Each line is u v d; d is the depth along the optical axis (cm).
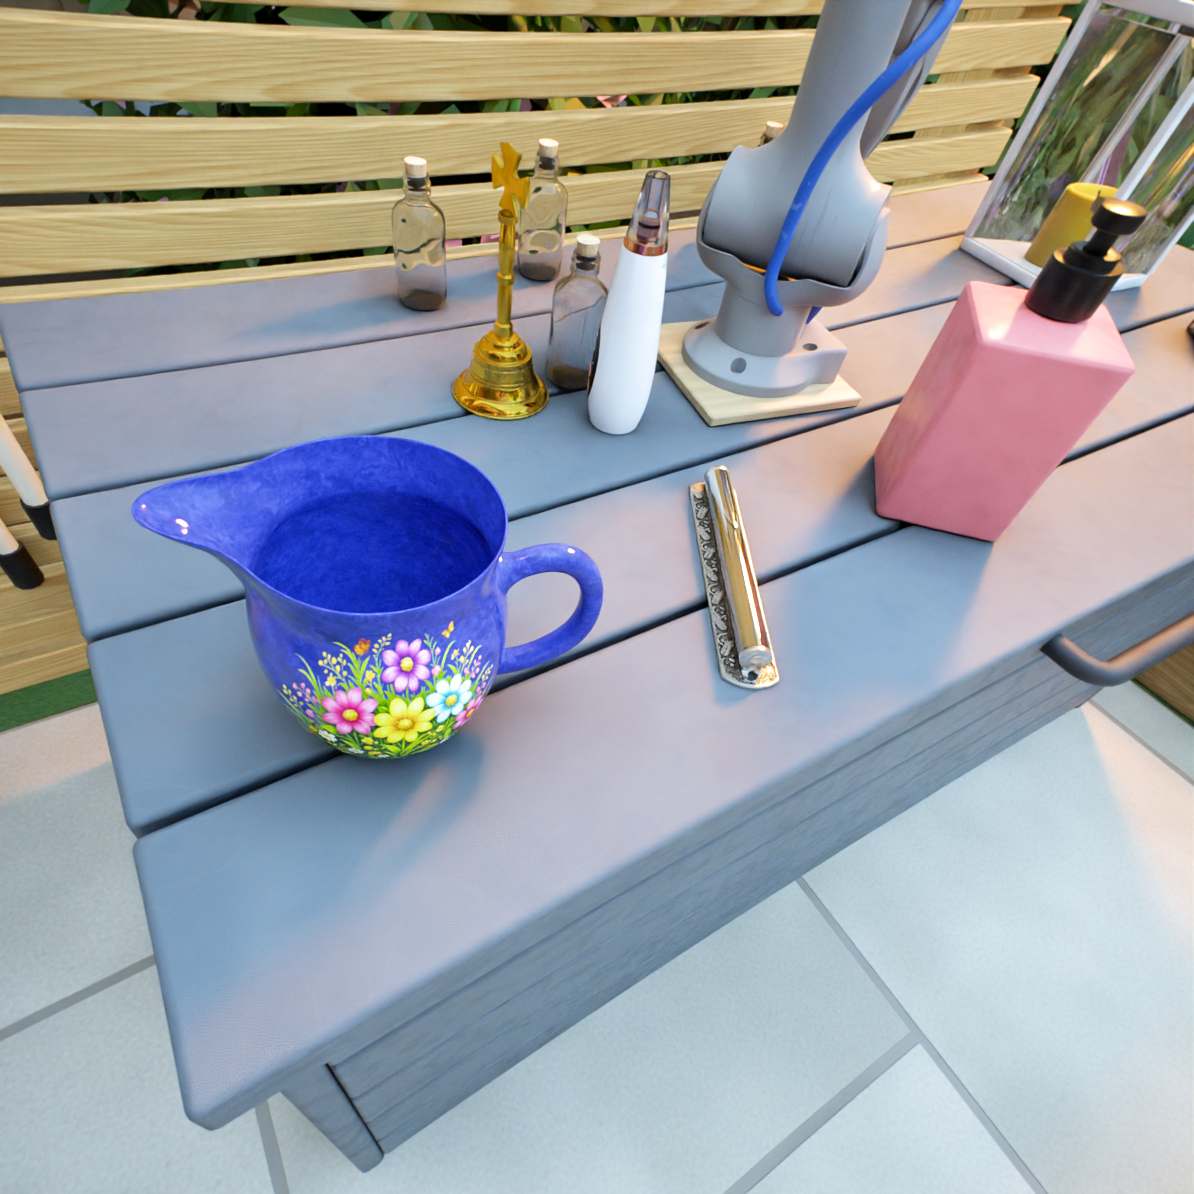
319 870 29.2
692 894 56.4
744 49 77.8
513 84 68.3
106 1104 68.1
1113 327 41.6
